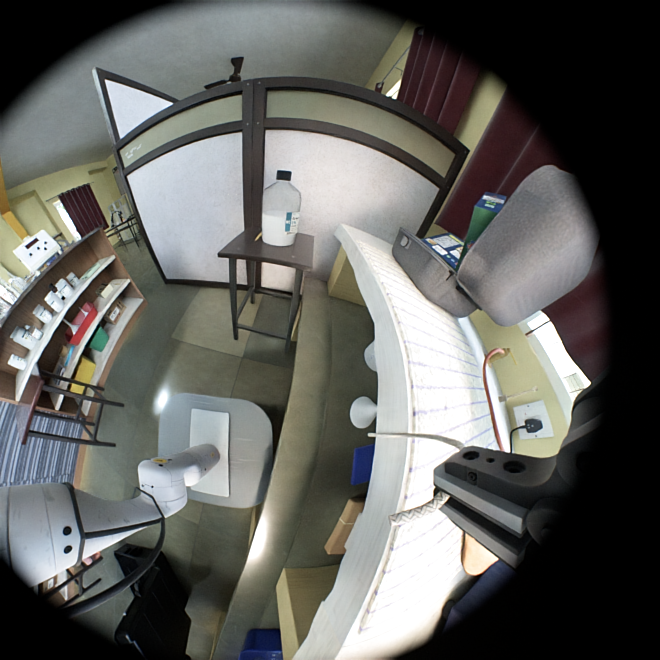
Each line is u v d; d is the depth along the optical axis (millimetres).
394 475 63
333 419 344
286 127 199
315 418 348
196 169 399
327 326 511
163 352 894
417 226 382
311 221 633
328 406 366
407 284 204
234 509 402
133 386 730
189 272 1139
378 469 87
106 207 2002
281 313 1111
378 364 169
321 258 825
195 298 1174
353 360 443
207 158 349
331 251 761
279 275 1027
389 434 94
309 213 595
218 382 822
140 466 118
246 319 1069
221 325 1034
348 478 239
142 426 599
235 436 432
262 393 803
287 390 817
